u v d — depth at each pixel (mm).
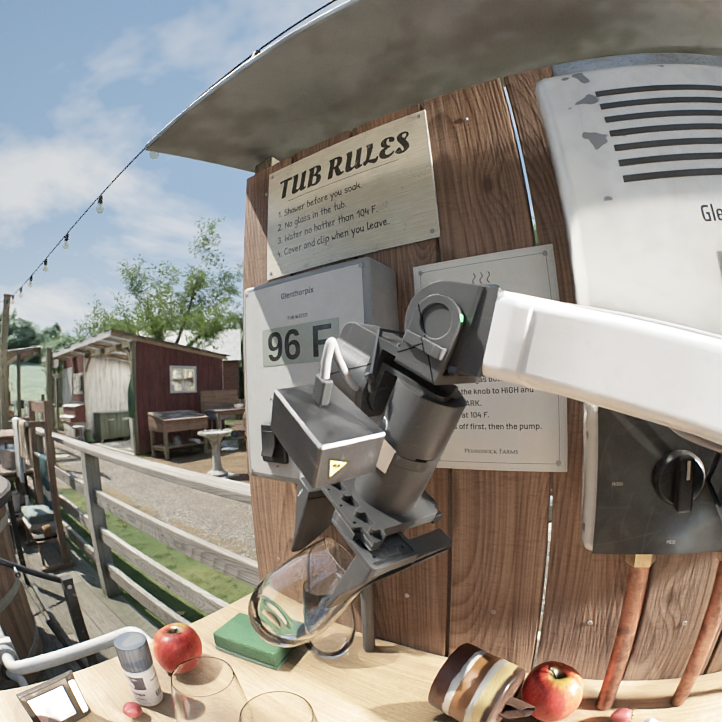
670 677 271
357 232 522
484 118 422
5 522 1115
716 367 147
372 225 509
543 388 216
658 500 224
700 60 186
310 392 250
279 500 603
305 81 438
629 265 241
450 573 454
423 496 330
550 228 385
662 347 168
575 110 254
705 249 207
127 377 9697
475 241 434
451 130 447
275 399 244
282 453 482
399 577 483
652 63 219
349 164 532
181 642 390
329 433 212
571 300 375
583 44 351
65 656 662
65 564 2042
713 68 169
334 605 298
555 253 384
